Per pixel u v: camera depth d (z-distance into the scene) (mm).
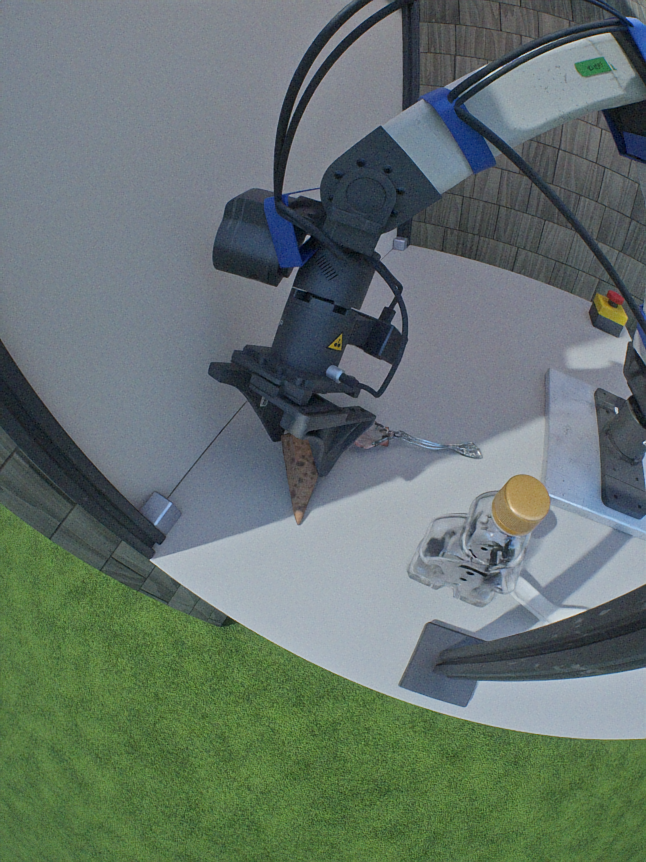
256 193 204
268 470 352
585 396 387
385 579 277
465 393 415
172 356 278
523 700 192
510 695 198
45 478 329
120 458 257
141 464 284
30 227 117
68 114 91
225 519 317
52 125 87
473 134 124
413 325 513
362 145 144
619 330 503
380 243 647
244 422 395
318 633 249
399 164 150
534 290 616
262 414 322
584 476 309
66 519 374
